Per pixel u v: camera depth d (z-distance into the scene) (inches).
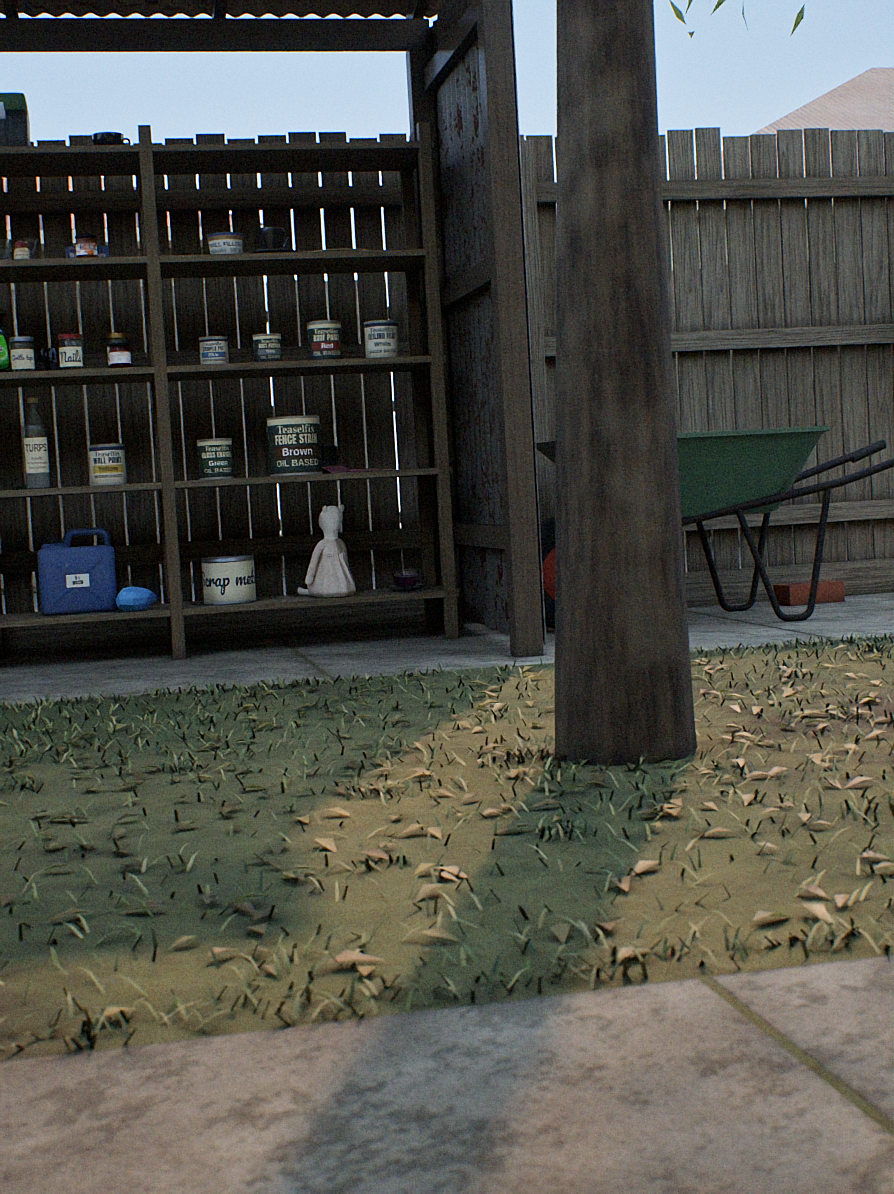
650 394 112.04
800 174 241.68
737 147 239.50
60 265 198.42
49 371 198.71
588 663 112.46
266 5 222.88
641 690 111.59
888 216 244.83
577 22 111.87
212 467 206.60
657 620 112.13
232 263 204.79
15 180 219.38
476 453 212.42
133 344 223.62
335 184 228.00
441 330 208.12
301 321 228.06
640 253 111.76
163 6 220.37
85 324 222.20
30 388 221.19
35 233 220.26
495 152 180.37
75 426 222.65
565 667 114.06
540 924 72.04
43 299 220.92
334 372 216.47
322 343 209.17
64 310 221.55
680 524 114.33
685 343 237.55
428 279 207.43
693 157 238.23
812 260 242.77
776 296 241.93
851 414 245.31
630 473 111.48
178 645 203.54
